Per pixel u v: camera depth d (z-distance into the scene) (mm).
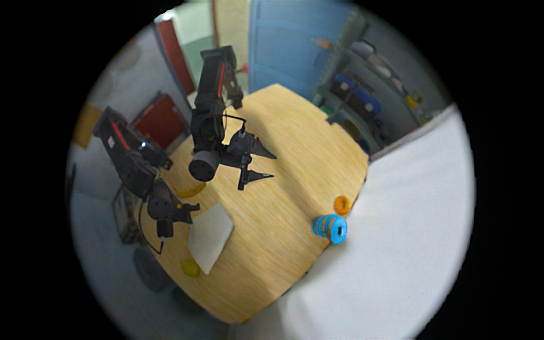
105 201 352
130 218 461
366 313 97
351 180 532
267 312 337
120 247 356
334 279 274
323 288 285
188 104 811
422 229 103
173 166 447
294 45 441
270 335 199
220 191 453
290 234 450
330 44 275
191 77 1157
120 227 408
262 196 468
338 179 522
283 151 516
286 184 487
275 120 548
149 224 375
